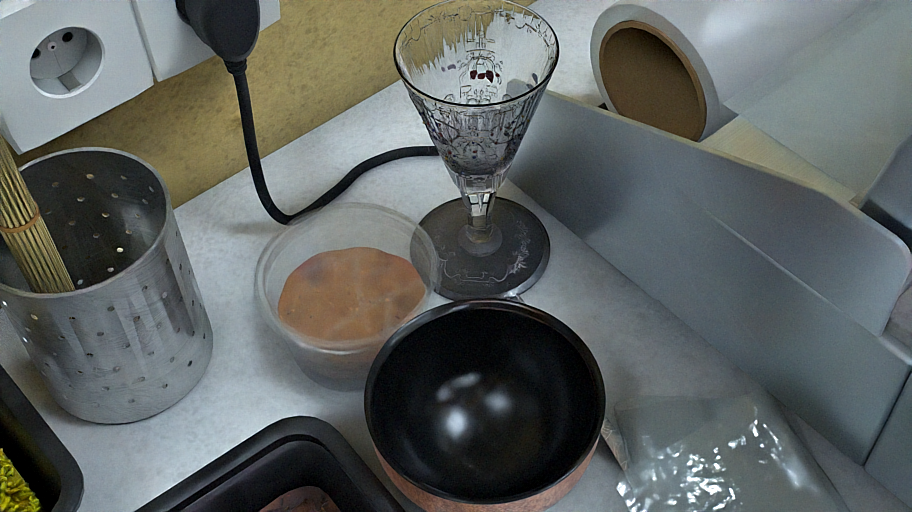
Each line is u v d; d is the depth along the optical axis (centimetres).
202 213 75.4
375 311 65.3
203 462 63.6
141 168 61.6
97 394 62.5
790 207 53.8
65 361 60.2
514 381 62.7
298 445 59.5
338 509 59.6
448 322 60.9
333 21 75.3
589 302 69.8
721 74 61.7
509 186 76.1
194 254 73.2
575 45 84.9
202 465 63.5
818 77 62.8
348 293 66.3
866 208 51.1
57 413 65.9
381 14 77.9
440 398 62.5
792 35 64.1
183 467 63.4
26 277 59.5
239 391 66.5
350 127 80.1
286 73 75.3
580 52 84.4
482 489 60.0
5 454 63.6
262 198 70.8
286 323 65.0
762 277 58.4
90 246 67.5
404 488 55.3
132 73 61.1
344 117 80.8
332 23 75.3
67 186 63.6
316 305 65.5
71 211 64.9
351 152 78.6
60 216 64.8
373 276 63.6
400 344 59.5
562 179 69.1
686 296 65.0
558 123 66.1
